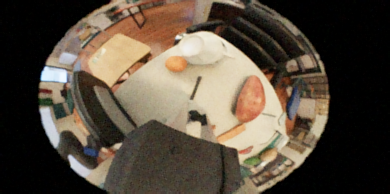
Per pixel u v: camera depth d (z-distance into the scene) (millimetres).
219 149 58
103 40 592
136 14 809
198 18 530
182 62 187
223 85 237
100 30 263
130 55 307
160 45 930
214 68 233
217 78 235
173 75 234
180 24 895
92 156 101
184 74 234
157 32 908
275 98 241
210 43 118
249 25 179
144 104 239
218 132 246
